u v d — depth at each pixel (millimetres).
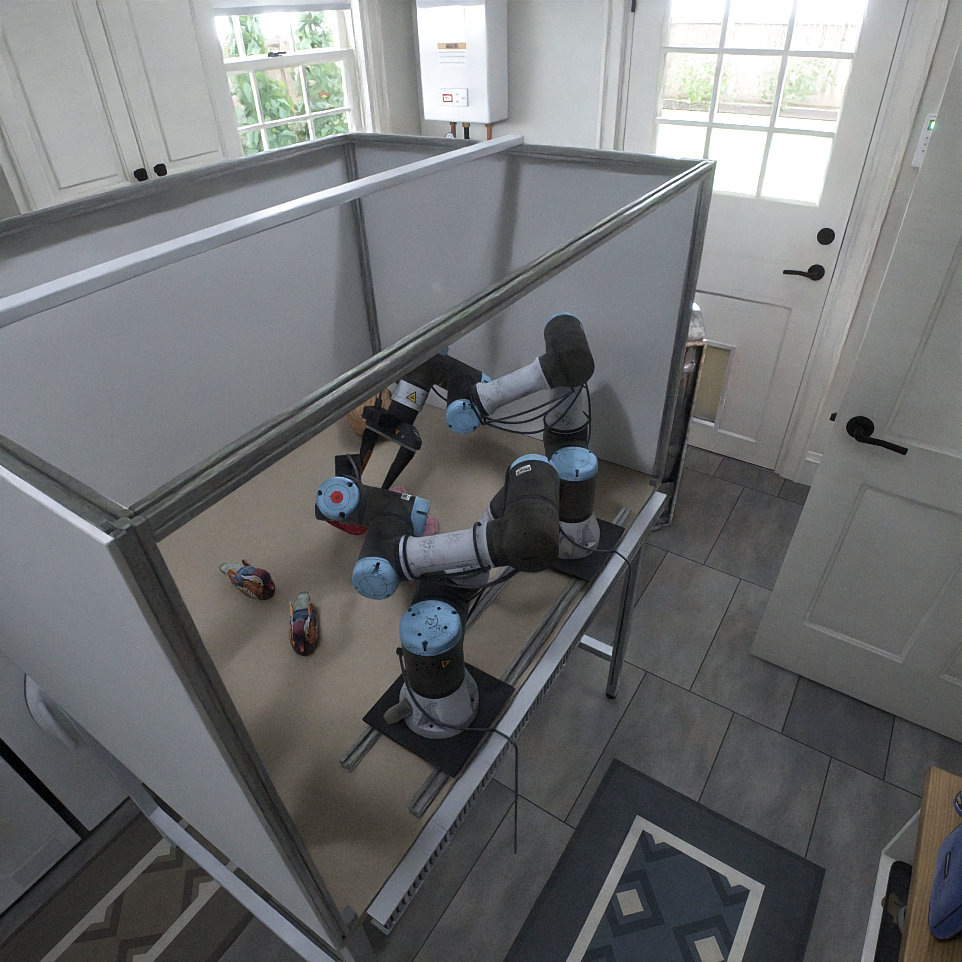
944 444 1460
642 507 1440
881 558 1697
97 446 1208
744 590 2400
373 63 2657
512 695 1062
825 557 1791
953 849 1097
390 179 977
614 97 2475
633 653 2189
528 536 774
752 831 1692
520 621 1188
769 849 1649
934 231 1247
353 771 963
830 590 1847
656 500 1462
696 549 2587
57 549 410
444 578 960
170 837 1526
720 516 2744
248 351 1446
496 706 1017
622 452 1545
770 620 2025
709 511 2773
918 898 1147
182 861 1671
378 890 827
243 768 500
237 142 1925
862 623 1838
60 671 778
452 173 1388
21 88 1413
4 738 1421
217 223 1274
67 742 1464
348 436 1716
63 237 1036
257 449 409
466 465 1591
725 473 2987
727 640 2217
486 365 1635
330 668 1117
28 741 1476
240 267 1355
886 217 2189
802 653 2022
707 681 2087
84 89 1521
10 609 735
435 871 1649
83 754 1624
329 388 468
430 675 903
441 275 1558
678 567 2510
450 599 950
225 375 1413
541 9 2455
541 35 2510
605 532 1338
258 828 567
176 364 1299
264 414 1548
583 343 1093
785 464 2905
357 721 1031
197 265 1267
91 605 444
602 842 1686
